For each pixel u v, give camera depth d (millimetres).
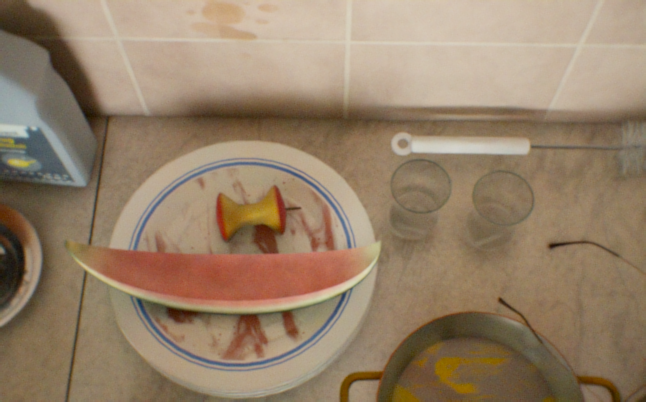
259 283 722
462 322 732
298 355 704
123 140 835
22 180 806
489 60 743
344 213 756
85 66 767
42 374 741
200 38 723
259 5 680
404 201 805
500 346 743
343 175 817
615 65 746
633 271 775
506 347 743
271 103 819
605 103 805
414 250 785
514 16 685
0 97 664
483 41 718
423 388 729
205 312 727
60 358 746
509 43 719
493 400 724
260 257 727
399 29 705
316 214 764
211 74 775
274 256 724
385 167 820
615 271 775
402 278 774
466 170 818
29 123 697
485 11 680
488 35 710
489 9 677
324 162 823
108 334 755
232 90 799
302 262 717
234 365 702
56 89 714
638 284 769
